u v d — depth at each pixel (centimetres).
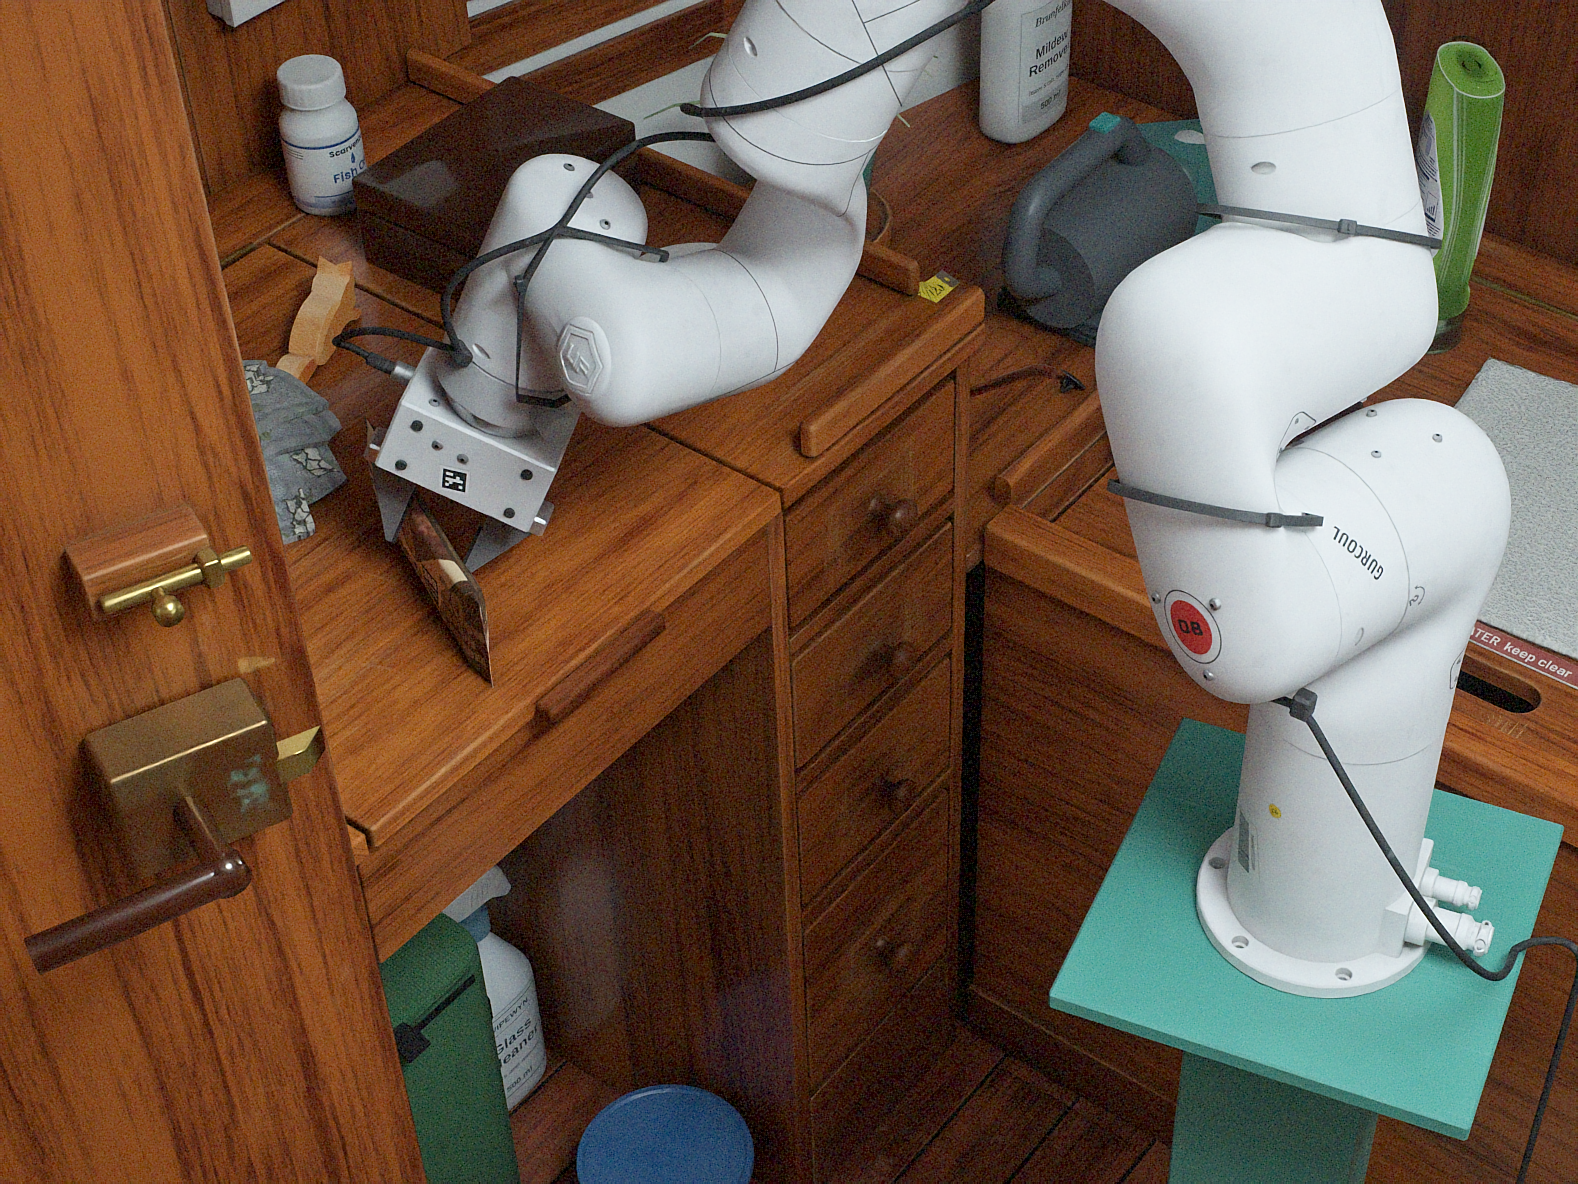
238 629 102.3
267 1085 119.9
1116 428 106.9
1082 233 191.1
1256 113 102.7
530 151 166.5
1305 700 110.7
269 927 113.6
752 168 114.6
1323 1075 124.5
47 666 98.2
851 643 170.0
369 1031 121.6
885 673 176.2
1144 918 131.7
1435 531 109.4
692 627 151.9
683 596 149.6
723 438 155.2
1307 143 102.8
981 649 244.9
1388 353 106.2
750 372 127.8
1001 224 209.9
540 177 125.5
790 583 159.8
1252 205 105.0
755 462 153.5
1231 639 107.0
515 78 173.2
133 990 111.3
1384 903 126.3
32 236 87.0
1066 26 215.5
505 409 131.3
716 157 213.5
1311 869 123.9
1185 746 140.9
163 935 110.3
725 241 130.5
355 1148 126.3
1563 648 172.5
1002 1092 213.4
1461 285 192.0
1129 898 132.7
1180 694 177.2
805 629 163.8
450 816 138.9
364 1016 120.7
